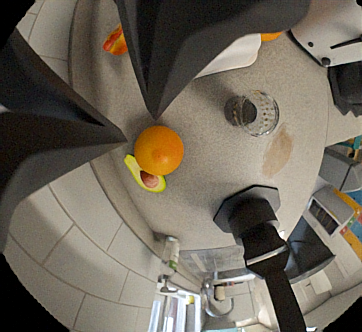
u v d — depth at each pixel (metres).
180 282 0.394
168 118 0.211
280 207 0.295
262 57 0.162
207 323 0.407
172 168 0.174
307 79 0.165
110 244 0.164
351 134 0.198
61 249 0.063
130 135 0.222
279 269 0.112
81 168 0.156
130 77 0.181
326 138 0.212
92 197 0.167
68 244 0.079
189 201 0.278
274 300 0.063
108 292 0.085
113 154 0.238
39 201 0.061
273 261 0.133
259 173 0.249
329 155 0.910
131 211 0.267
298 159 0.236
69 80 0.121
